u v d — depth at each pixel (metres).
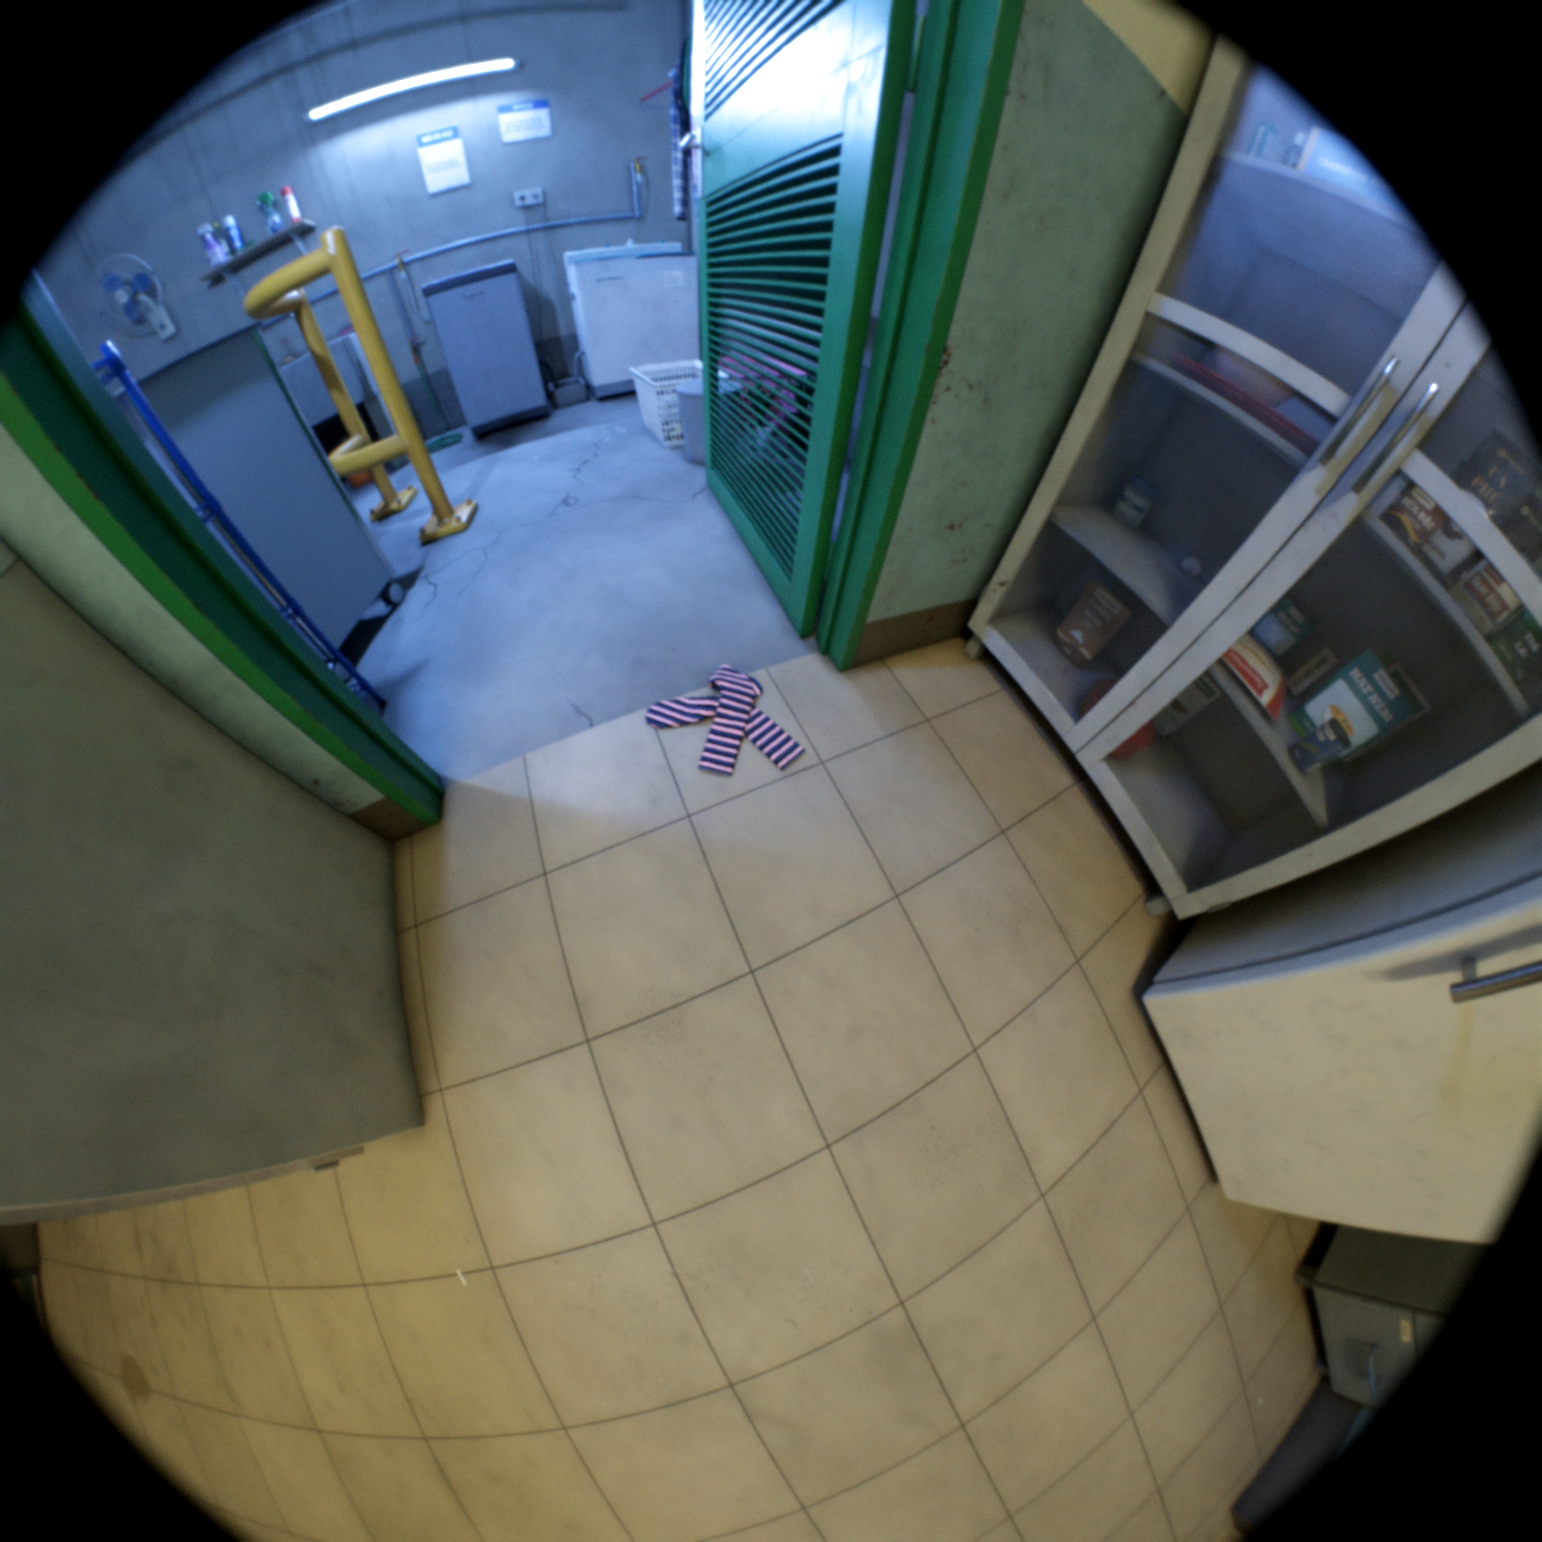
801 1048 0.586
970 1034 0.589
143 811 0.215
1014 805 0.790
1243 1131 0.342
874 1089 0.555
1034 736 0.879
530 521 1.301
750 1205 0.475
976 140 0.154
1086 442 0.482
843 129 0.217
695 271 1.610
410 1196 0.430
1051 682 0.769
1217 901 0.500
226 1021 0.253
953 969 0.640
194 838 0.278
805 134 0.260
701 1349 0.362
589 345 1.788
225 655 0.293
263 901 0.363
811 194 0.337
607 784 0.793
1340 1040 0.215
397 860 0.702
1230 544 0.500
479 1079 0.537
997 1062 0.565
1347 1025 0.209
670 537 1.213
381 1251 0.374
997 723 0.891
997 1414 0.269
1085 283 0.295
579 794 0.781
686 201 0.855
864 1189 0.484
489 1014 0.587
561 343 1.979
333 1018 0.414
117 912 0.165
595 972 0.632
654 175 1.253
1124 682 0.596
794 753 0.827
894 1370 0.336
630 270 1.498
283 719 0.399
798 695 0.905
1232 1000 0.381
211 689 0.304
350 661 0.976
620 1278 0.412
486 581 1.124
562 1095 0.539
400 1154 0.460
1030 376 0.427
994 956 0.648
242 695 0.338
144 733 0.225
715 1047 0.586
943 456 0.528
